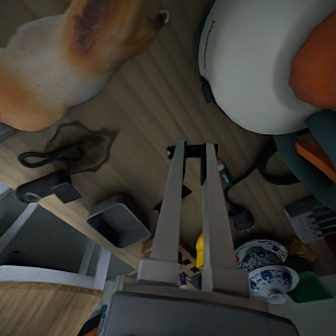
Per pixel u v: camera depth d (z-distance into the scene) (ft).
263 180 1.152
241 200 1.225
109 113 0.902
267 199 1.231
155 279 0.347
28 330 1.909
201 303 0.293
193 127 0.959
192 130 0.967
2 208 4.870
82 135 0.948
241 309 0.295
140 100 0.880
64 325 1.967
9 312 1.747
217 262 0.377
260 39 0.450
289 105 0.499
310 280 1.632
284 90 0.479
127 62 0.801
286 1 0.424
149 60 0.801
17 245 5.553
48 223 5.225
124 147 0.995
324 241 1.459
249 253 1.349
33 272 1.732
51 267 6.161
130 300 0.288
